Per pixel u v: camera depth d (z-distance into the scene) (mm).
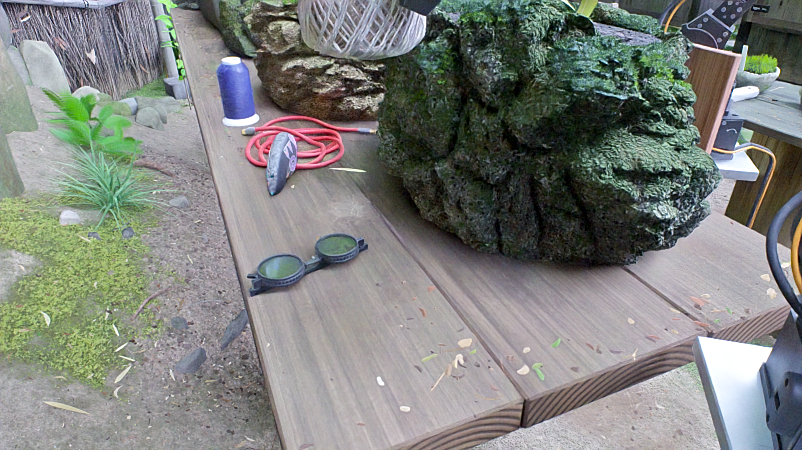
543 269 594
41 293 1200
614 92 448
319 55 966
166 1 2675
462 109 559
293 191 771
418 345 491
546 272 589
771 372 414
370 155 884
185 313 1401
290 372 464
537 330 507
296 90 1021
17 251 1251
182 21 2068
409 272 592
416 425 414
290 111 1090
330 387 449
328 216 705
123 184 1645
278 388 448
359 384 451
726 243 635
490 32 479
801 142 1428
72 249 1352
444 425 414
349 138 953
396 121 678
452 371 463
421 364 470
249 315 534
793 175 1594
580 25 466
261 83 1169
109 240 1467
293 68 985
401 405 431
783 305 537
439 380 454
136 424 1075
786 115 1581
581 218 539
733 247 628
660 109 506
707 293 553
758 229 1714
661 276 579
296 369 467
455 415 422
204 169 2315
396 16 271
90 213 1533
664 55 509
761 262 600
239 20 1480
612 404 1270
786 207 332
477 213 582
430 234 663
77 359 1137
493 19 480
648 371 493
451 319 522
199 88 1246
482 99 522
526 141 495
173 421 1126
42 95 2335
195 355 1293
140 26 3754
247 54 1476
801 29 3373
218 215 1975
